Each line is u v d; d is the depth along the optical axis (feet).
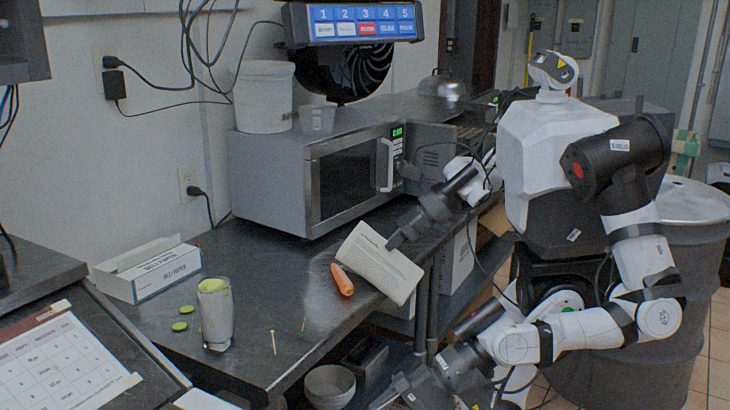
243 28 5.882
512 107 4.095
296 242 5.661
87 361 3.237
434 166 6.534
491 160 5.288
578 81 4.221
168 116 5.254
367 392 5.746
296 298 4.650
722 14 11.752
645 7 11.985
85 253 4.760
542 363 3.114
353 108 7.187
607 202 3.176
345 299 4.648
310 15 3.729
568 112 3.729
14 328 3.189
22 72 2.668
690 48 11.817
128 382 3.252
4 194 4.079
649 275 3.181
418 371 3.279
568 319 3.249
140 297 4.538
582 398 7.646
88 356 3.262
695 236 6.506
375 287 4.841
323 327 4.261
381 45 6.729
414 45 9.380
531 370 4.403
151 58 4.968
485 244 9.116
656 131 3.093
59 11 4.087
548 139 3.486
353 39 3.907
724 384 8.166
